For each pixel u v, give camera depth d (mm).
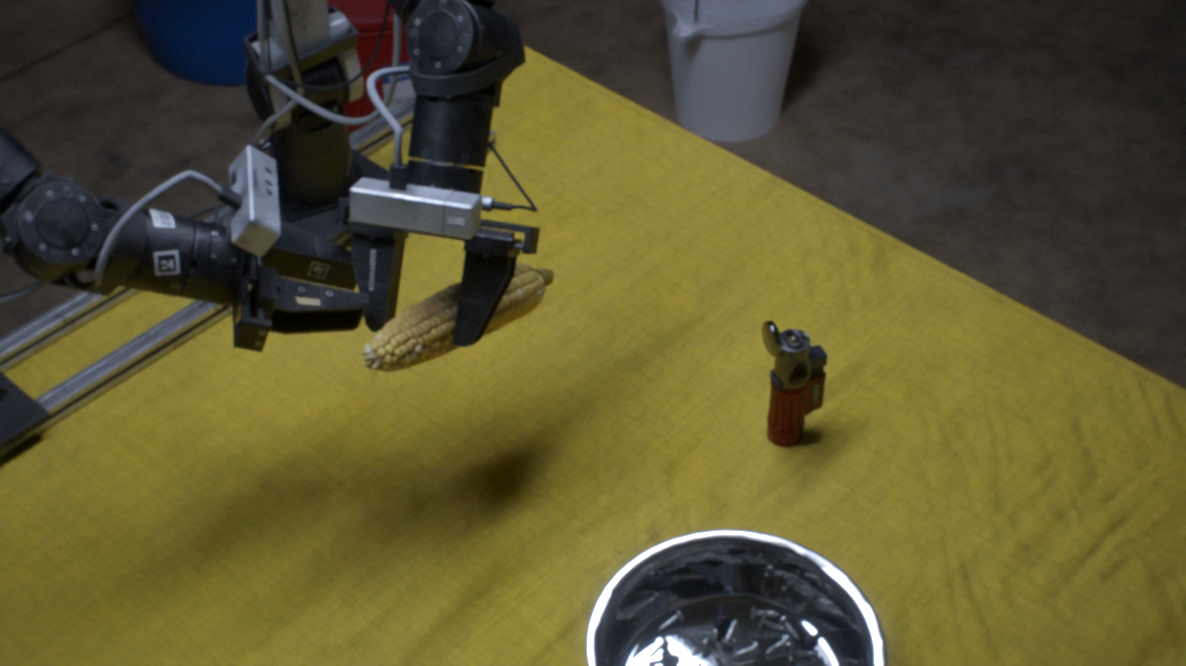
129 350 1467
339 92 1527
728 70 2767
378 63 2692
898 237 2688
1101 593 1275
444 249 1589
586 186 1657
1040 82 3004
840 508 1343
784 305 1523
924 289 1537
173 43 2973
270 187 1173
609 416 1422
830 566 1209
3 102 3005
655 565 1220
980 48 3087
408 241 1598
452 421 1421
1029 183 2787
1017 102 2959
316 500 1357
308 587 1291
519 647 1246
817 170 2821
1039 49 3082
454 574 1299
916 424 1410
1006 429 1404
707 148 1701
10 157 1127
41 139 2920
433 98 1207
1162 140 2870
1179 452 1382
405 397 1443
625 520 1337
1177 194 2760
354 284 1258
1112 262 2635
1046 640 1244
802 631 1223
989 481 1361
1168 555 1302
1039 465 1374
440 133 1198
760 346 1483
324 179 1570
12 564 1312
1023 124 2910
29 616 1274
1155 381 1444
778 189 1649
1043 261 2639
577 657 1239
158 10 2938
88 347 1495
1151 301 2566
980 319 1505
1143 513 1334
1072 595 1274
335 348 1490
